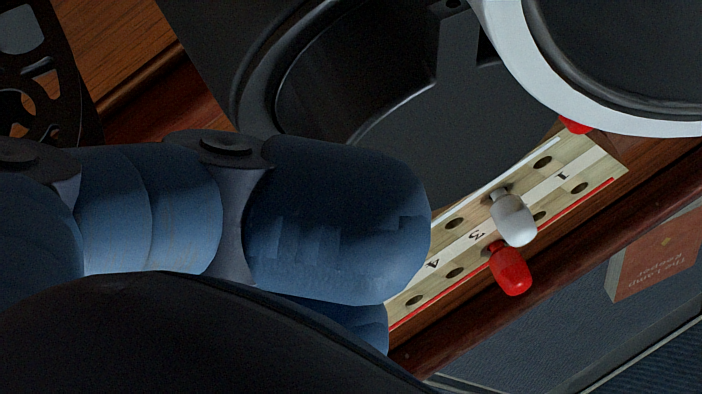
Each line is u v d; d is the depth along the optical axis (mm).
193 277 91
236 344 84
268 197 142
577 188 739
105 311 87
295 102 358
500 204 687
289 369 83
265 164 143
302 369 83
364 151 147
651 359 2095
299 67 356
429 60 336
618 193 830
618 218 831
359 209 142
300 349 85
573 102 280
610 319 1975
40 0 473
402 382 85
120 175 134
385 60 343
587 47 289
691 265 1860
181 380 82
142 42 526
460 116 357
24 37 492
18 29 488
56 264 112
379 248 143
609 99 287
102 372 84
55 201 124
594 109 286
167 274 92
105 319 86
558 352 1993
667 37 318
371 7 348
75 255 119
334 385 82
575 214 827
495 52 343
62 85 459
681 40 320
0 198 119
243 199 142
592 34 295
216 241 140
